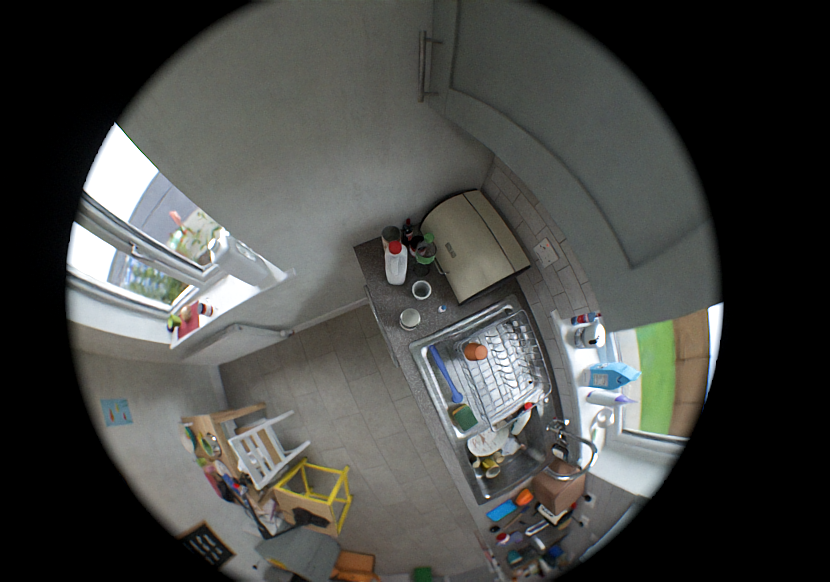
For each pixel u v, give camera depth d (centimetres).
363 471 122.3
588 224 12.8
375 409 140.5
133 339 31.6
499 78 10.6
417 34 9.9
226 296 71.0
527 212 51.1
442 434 57.0
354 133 32.4
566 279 44.9
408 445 129.9
